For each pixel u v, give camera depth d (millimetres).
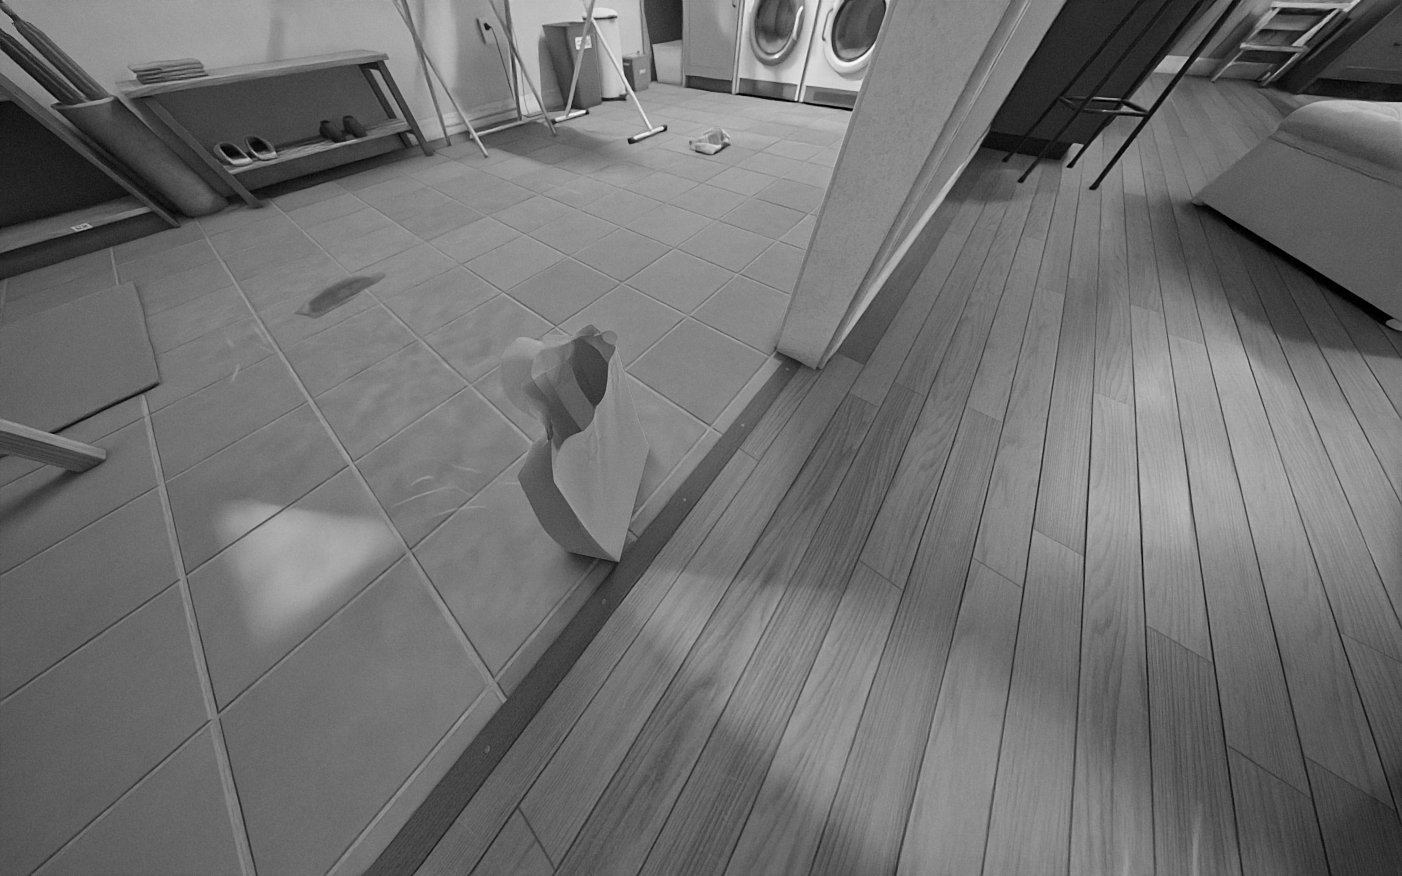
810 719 463
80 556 618
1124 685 477
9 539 640
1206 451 699
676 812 414
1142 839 393
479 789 429
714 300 1054
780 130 2153
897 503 645
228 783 438
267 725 471
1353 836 390
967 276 1105
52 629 547
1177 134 1960
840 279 661
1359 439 709
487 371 886
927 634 519
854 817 409
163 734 467
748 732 457
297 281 1181
